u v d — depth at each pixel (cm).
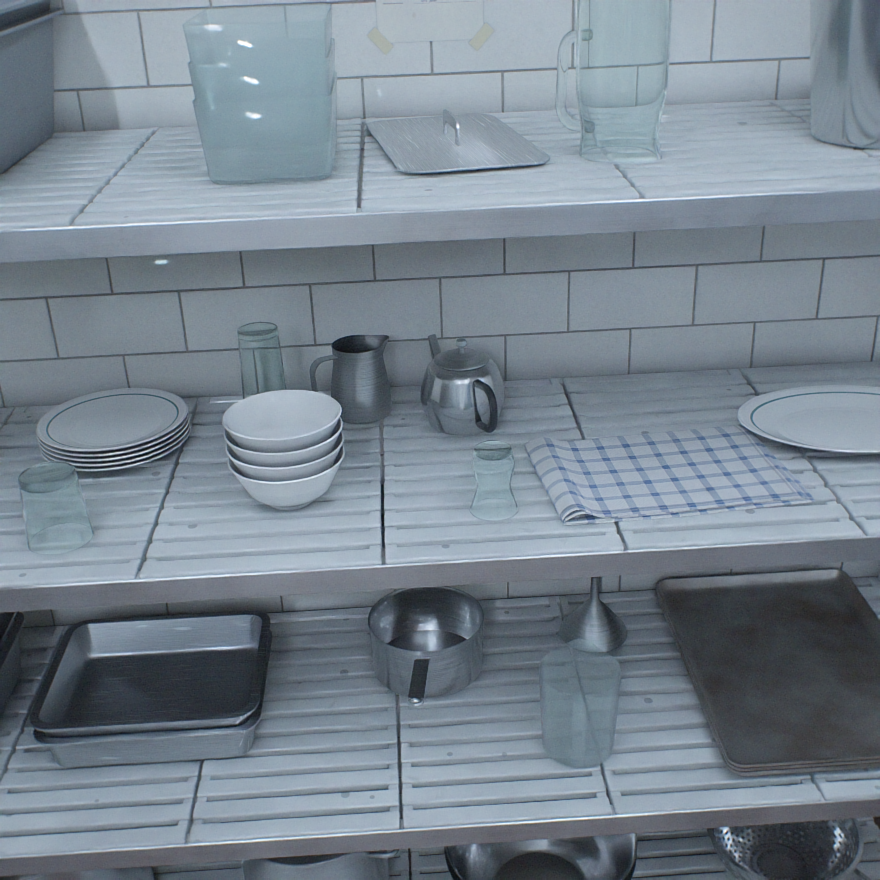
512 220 113.6
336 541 135.3
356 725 168.4
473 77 158.8
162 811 153.6
